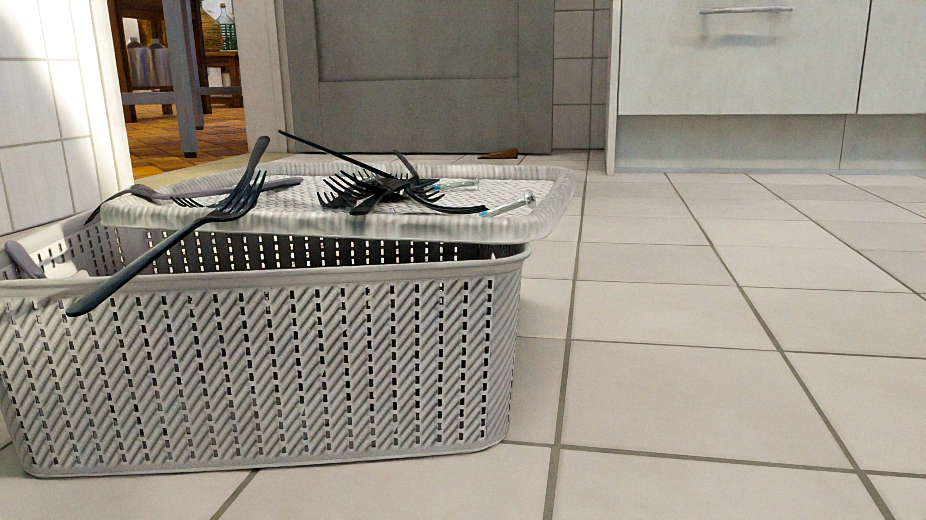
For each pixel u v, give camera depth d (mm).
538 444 476
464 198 603
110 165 1404
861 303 741
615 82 1620
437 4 2063
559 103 2241
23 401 420
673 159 1706
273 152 2347
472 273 419
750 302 756
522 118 2091
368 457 452
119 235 641
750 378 567
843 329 668
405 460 457
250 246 674
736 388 550
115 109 1401
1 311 401
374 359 431
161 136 3156
